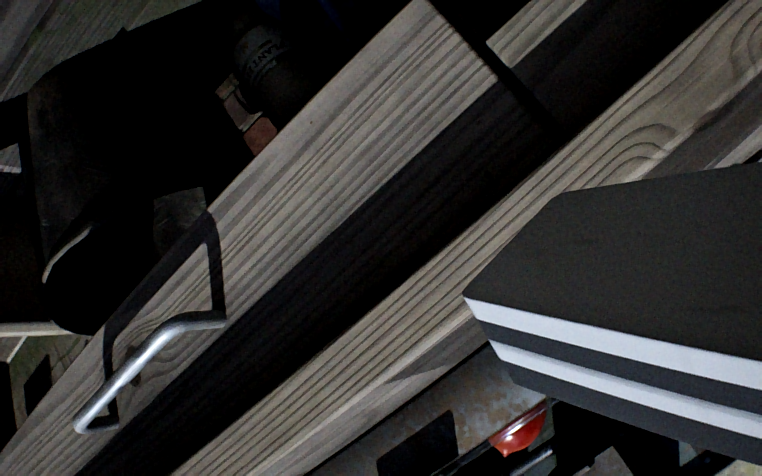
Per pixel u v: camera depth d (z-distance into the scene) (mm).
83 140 635
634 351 51
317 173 333
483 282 71
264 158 349
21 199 914
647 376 52
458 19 326
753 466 624
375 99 320
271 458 290
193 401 363
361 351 272
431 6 309
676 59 220
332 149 329
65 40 681
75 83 681
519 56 287
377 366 268
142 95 695
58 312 681
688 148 240
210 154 682
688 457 679
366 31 940
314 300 328
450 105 301
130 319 392
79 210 593
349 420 307
